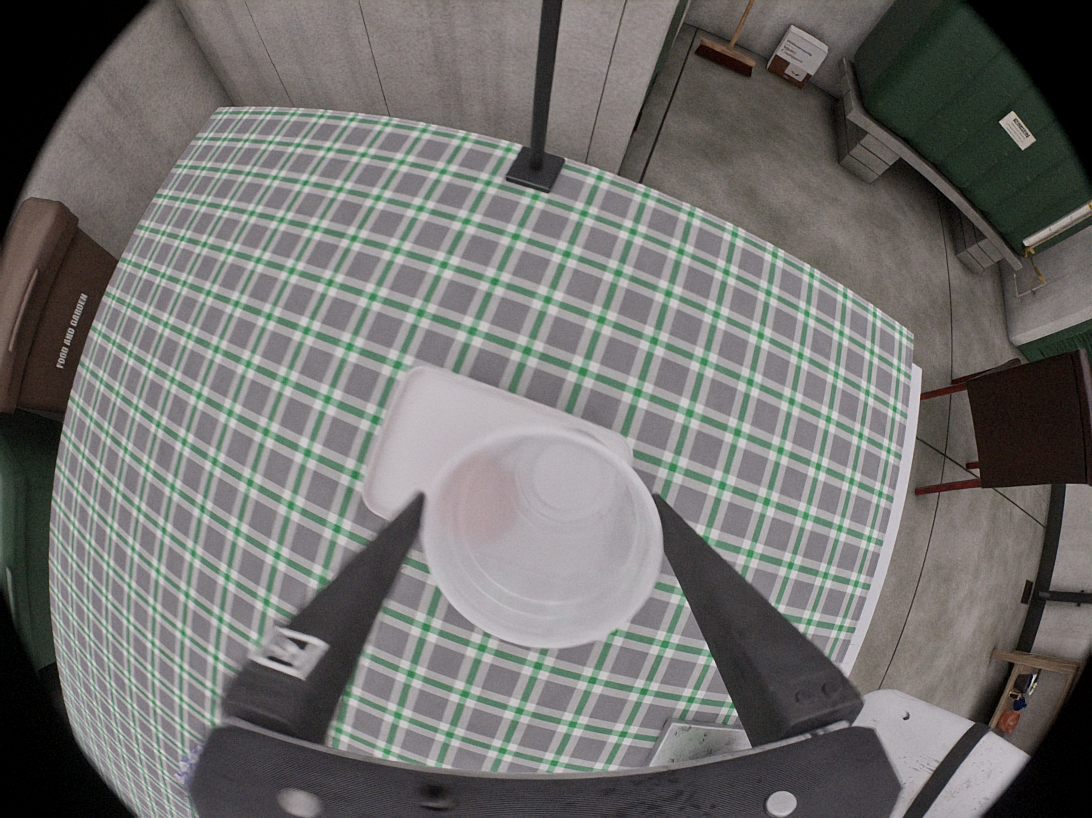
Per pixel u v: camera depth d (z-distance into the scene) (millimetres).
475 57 937
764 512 497
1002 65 550
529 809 51
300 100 1202
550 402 492
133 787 300
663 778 57
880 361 545
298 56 955
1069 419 664
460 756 422
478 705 436
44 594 407
